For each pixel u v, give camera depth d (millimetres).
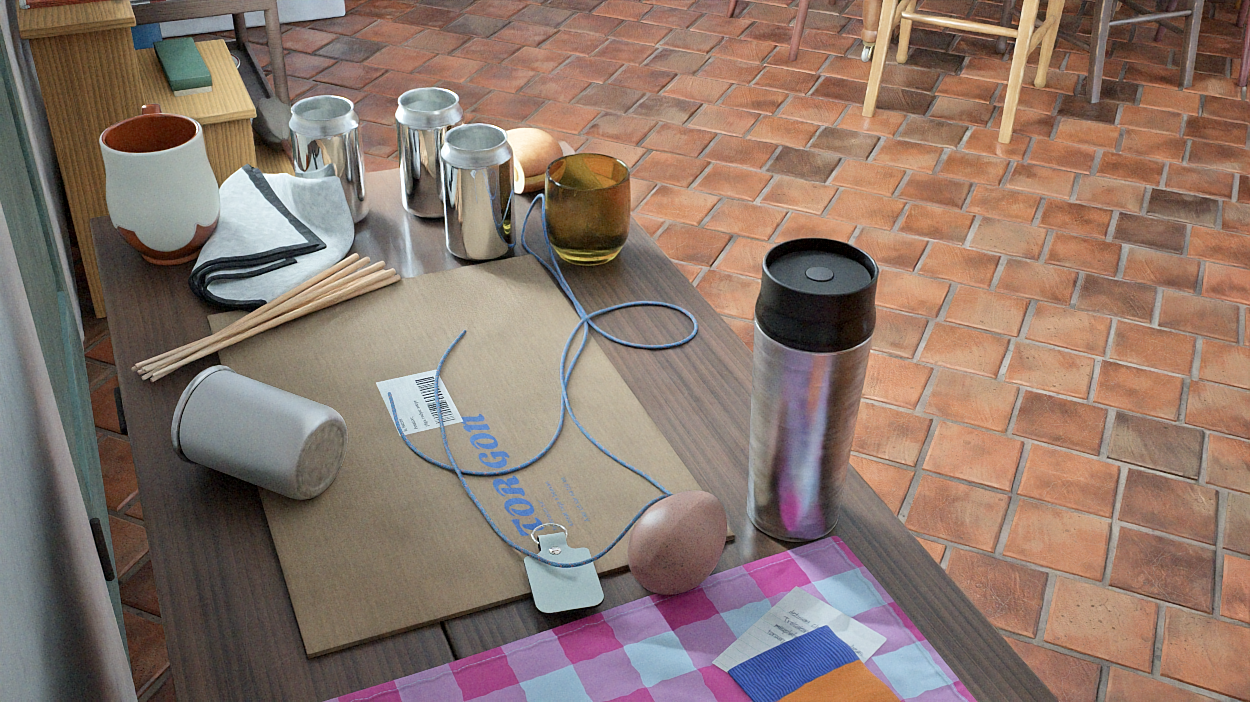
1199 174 3232
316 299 1155
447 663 826
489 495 954
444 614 856
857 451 2309
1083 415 2405
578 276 1218
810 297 809
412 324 1139
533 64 3733
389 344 1113
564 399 1049
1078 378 2500
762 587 886
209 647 834
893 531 936
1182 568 2075
